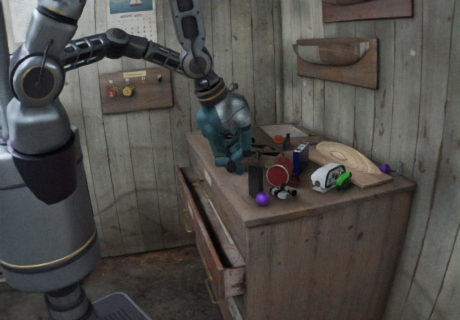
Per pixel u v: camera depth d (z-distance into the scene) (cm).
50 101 67.1
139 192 216.3
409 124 112.2
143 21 183.5
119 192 212.4
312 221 102.4
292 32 194.5
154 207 222.4
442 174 98.1
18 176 71.1
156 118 204.8
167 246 234.0
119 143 202.9
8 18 159.6
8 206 72.2
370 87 130.0
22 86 60.5
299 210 98.3
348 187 110.3
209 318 168.3
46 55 60.1
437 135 98.5
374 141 135.7
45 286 81.3
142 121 203.0
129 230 222.4
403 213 115.1
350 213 106.2
